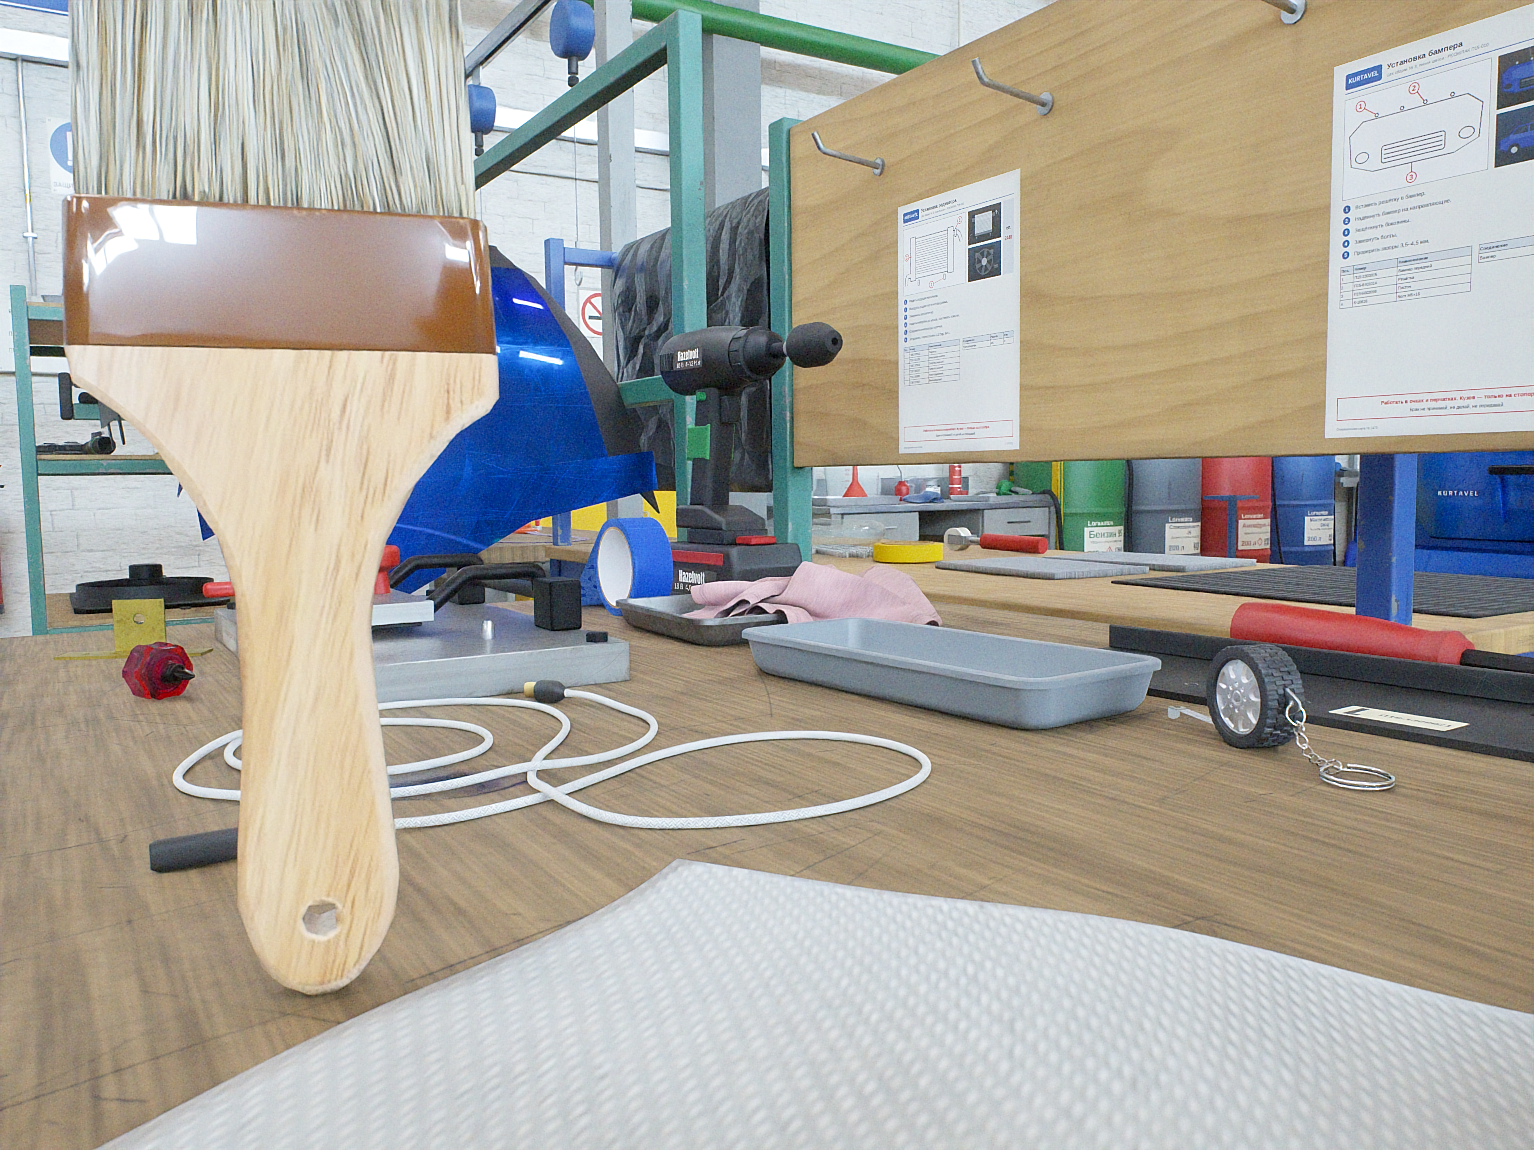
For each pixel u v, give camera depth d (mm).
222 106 238
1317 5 675
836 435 1102
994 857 344
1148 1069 220
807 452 1145
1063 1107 207
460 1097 213
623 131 2424
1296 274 695
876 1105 208
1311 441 693
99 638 859
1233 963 266
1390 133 643
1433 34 621
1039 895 313
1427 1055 224
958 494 6162
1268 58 703
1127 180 797
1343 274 670
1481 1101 207
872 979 260
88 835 378
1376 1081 214
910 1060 224
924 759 449
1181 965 266
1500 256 598
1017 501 5665
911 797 409
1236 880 322
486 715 561
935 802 403
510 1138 199
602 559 979
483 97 3268
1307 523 7002
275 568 245
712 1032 237
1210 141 740
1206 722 524
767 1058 226
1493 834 360
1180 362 768
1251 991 252
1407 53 632
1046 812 389
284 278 242
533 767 436
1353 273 665
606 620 926
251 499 243
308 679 249
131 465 2708
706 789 423
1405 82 634
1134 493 6371
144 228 232
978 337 930
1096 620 1104
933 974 263
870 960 271
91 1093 218
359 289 247
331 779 252
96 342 231
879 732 513
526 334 1376
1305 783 421
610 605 962
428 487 1247
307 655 249
